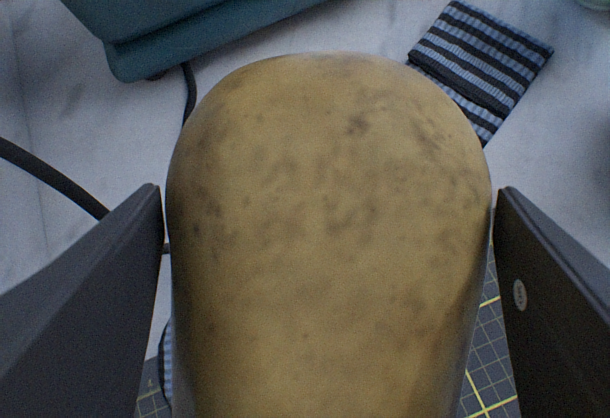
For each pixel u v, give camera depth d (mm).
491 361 291
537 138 341
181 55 377
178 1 344
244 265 78
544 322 77
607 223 314
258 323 77
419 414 80
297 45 399
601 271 70
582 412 67
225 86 93
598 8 365
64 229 365
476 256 92
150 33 374
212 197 81
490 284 307
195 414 79
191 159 87
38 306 63
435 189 85
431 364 82
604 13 371
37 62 430
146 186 95
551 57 363
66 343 66
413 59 370
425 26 389
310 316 78
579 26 370
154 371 316
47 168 208
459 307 87
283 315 77
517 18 380
